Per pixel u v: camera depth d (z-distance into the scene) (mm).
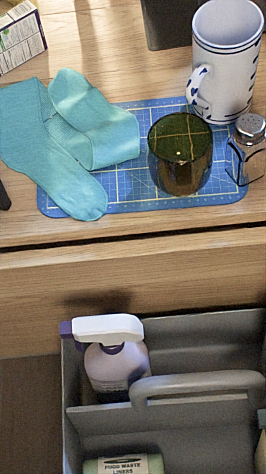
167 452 955
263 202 812
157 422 933
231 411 904
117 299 931
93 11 1016
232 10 807
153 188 836
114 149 863
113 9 1013
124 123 883
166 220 813
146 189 836
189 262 848
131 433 974
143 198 829
